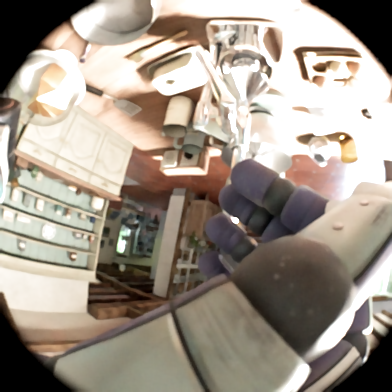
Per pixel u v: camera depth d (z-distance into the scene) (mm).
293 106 543
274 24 273
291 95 500
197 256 5496
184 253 4920
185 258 4952
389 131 443
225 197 89
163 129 620
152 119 762
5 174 127
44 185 2116
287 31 292
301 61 367
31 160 1566
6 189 1582
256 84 277
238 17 290
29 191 1752
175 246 4502
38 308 1876
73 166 2124
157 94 609
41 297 1967
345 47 261
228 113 231
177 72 428
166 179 4464
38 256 2010
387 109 364
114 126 839
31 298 1809
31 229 1940
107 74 509
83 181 2276
